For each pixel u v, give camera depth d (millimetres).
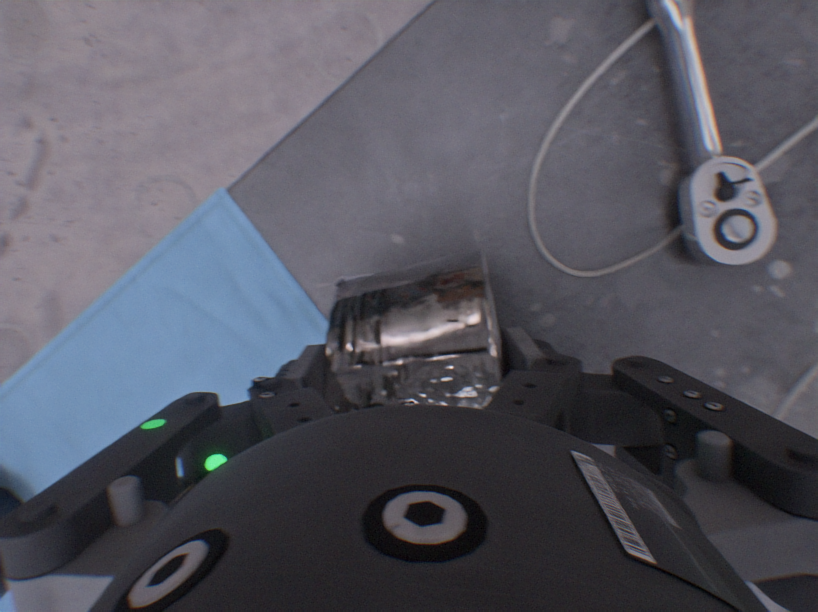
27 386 326
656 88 261
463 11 274
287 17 1065
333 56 1053
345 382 170
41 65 1157
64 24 1143
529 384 113
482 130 275
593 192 268
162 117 1120
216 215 301
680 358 266
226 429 134
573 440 54
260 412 119
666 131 261
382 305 185
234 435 135
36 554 85
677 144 261
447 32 275
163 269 308
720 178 230
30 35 1157
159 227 1134
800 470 82
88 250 1165
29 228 1185
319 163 290
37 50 1156
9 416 330
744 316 261
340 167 289
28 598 86
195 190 1117
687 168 261
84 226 1163
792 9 250
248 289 300
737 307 261
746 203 232
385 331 177
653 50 260
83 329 318
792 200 254
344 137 287
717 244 233
